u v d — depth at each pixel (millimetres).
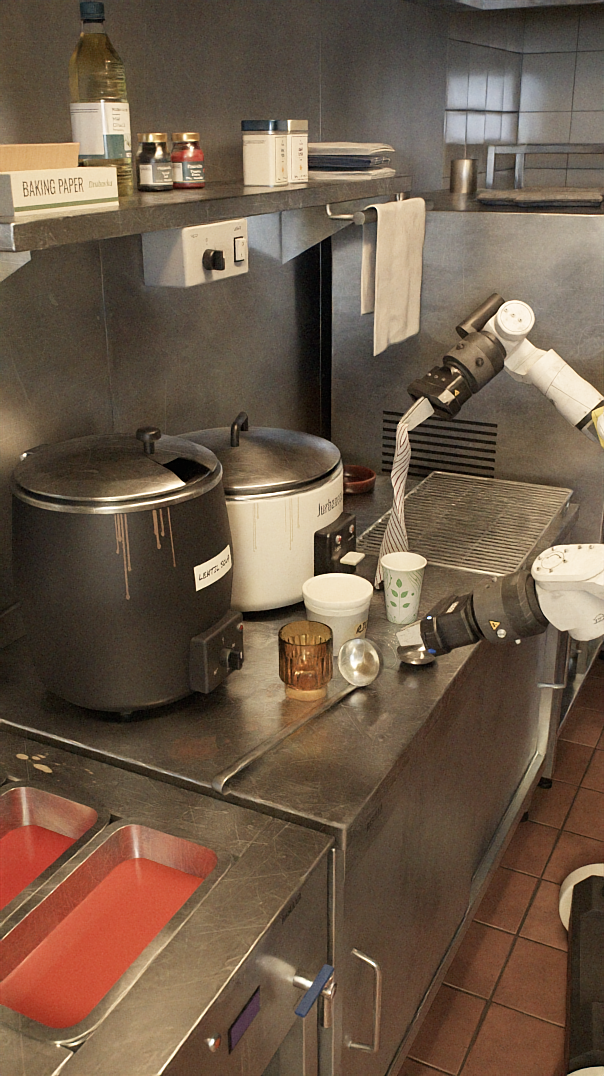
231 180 2098
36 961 1122
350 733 1458
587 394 1757
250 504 1707
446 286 2405
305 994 1173
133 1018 994
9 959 1102
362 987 1503
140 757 1408
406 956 1697
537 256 2286
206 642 1462
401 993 1707
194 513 1419
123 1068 941
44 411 1739
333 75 2483
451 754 1744
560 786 2776
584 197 2389
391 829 1504
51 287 1704
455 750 1764
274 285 2390
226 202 1587
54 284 1709
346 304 2538
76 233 1285
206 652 1467
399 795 1491
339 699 1530
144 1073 935
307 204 1828
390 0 2703
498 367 1779
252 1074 1159
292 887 1163
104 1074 935
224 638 1507
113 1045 964
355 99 2613
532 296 2321
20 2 1538
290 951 1202
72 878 1186
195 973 1046
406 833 1578
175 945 1082
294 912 1193
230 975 1043
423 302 2445
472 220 2325
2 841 1328
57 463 1434
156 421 2045
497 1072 1937
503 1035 2016
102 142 1578
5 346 1630
